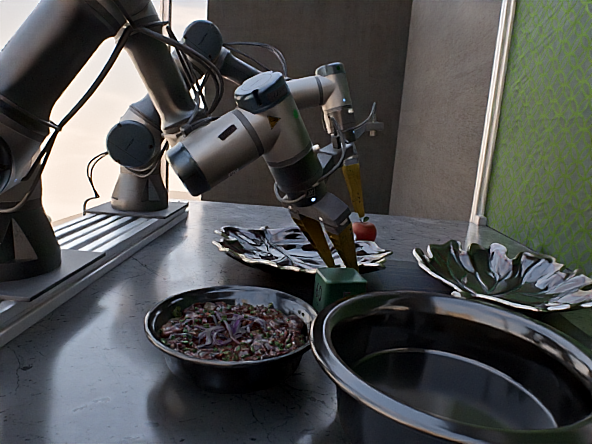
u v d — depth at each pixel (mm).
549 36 1029
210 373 377
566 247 905
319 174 541
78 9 394
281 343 428
